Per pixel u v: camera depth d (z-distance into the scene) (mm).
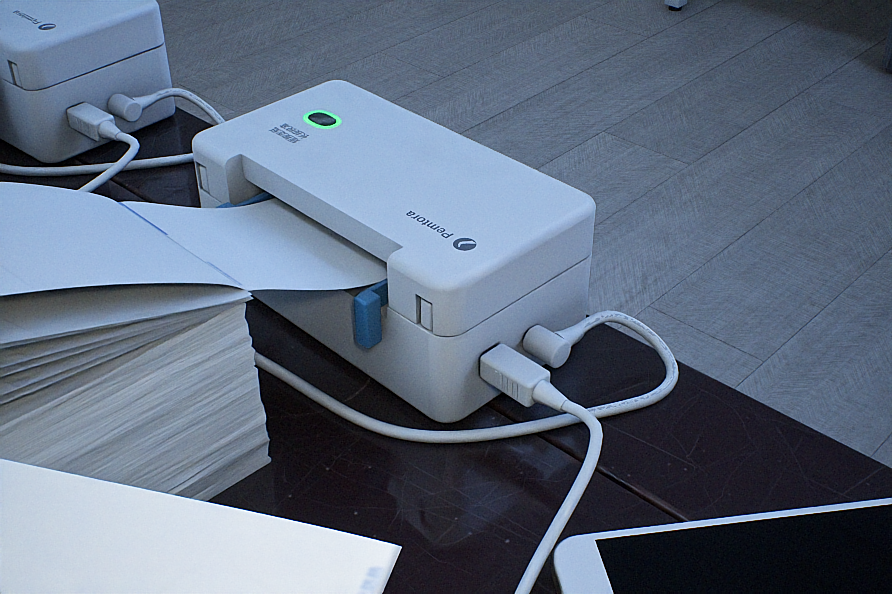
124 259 330
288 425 404
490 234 388
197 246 373
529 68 2403
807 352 1606
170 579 136
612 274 1768
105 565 138
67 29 537
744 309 1691
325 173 424
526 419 406
